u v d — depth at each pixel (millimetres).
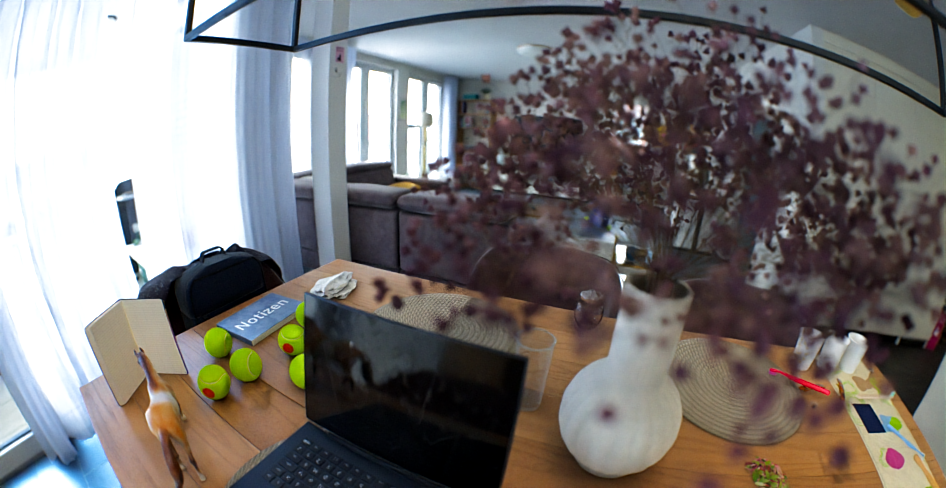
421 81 6095
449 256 2125
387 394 414
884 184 80
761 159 142
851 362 523
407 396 402
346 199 2212
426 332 389
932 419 465
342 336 436
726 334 1023
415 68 5693
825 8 1094
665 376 387
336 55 1838
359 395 432
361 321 422
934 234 70
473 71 6111
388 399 414
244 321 743
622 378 390
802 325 84
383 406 417
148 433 375
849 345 537
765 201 130
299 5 547
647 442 354
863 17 896
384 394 415
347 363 436
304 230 2596
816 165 229
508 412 355
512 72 6007
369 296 962
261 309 807
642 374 372
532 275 153
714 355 124
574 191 223
